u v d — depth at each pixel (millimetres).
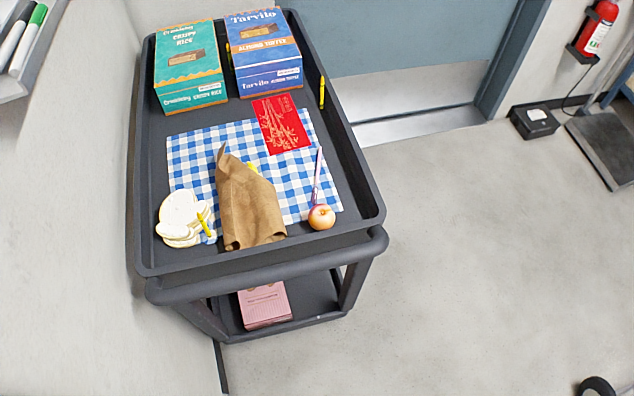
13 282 300
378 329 1293
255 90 817
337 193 690
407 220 1540
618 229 1501
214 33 831
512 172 1683
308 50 877
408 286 1382
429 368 1209
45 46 309
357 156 682
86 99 574
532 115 1784
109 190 616
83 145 537
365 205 676
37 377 293
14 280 303
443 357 1229
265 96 834
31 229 354
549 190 1626
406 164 1702
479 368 1200
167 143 757
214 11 1005
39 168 394
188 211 629
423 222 1535
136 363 543
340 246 642
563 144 1793
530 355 1213
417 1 1293
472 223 1530
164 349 696
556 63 1589
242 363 1224
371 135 1792
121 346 508
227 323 1140
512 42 1505
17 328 287
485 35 1515
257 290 1121
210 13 1006
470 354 1230
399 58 1528
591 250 1445
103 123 641
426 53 1537
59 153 452
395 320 1310
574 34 1435
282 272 531
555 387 1138
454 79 1723
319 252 639
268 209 631
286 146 748
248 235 638
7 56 289
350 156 726
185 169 720
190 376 813
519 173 1680
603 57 1628
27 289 321
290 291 1203
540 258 1433
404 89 1702
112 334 491
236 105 818
